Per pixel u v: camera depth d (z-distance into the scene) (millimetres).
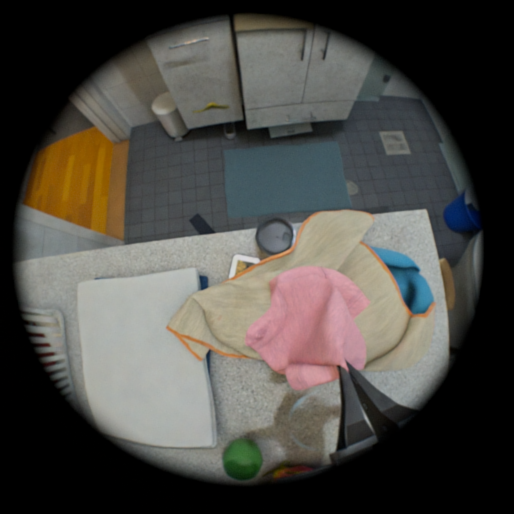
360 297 278
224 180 1384
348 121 1399
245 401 326
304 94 950
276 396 324
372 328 270
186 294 319
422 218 356
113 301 326
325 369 199
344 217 356
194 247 380
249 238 375
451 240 1191
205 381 296
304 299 294
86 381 308
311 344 242
